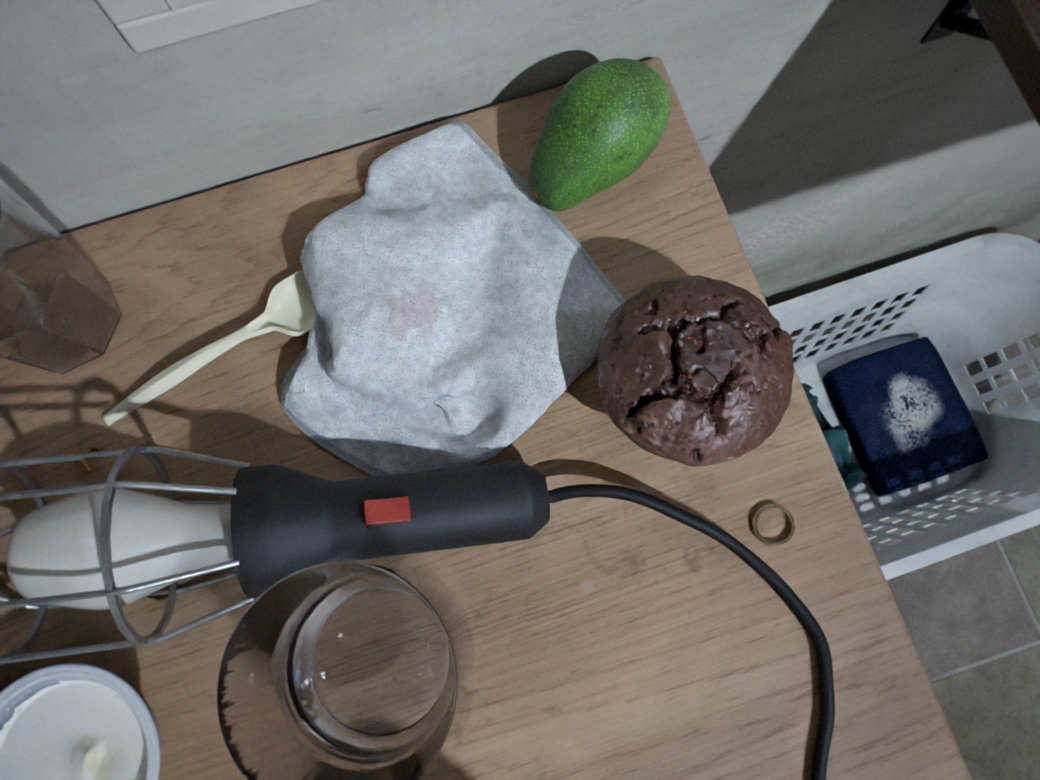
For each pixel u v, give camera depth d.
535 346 0.375
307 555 0.328
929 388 1.233
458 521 0.339
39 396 0.397
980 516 1.026
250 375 0.398
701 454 0.331
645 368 0.330
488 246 0.399
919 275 1.075
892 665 0.358
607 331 0.348
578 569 0.371
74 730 0.330
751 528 0.374
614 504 0.378
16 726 0.331
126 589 0.298
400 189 0.406
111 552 0.314
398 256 0.380
